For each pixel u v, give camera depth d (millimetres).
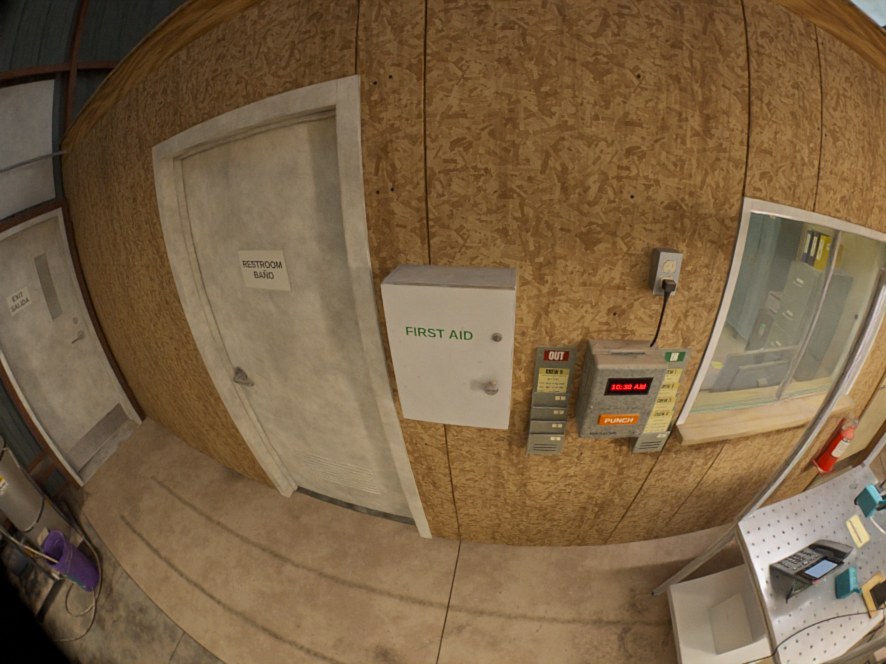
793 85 488
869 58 339
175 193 866
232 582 849
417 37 593
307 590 979
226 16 555
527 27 564
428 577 1190
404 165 715
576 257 755
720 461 1002
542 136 659
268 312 1060
